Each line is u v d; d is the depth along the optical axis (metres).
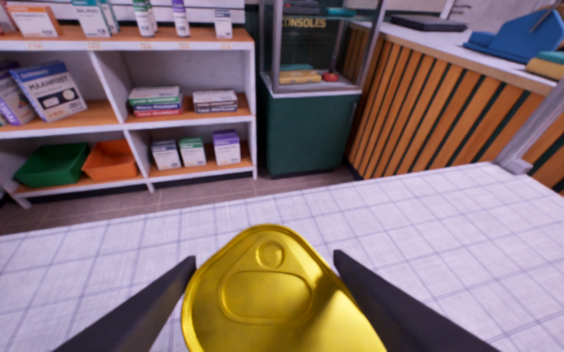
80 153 1.360
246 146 1.701
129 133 1.201
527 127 0.503
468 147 0.847
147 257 0.336
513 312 0.304
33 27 0.887
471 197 0.471
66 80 1.124
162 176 1.404
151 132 1.542
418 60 1.009
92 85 1.286
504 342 0.277
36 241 0.347
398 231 0.396
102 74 0.996
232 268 0.091
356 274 0.079
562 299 0.320
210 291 0.088
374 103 1.330
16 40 0.850
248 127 1.552
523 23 0.735
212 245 0.357
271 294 0.091
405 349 0.050
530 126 0.503
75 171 1.306
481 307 0.307
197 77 1.394
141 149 1.345
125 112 1.184
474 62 0.766
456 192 0.480
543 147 0.648
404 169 1.166
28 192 1.253
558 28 0.662
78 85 1.270
